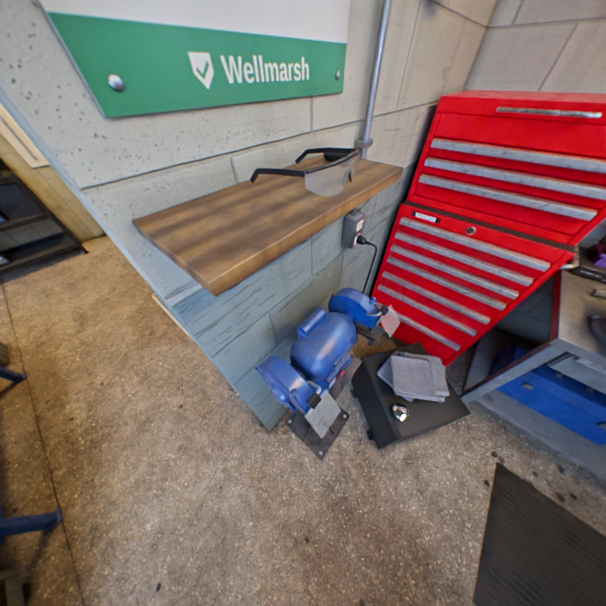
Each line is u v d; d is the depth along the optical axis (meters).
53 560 0.953
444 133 0.798
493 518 1.029
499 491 1.095
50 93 0.189
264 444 1.243
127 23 0.199
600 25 0.724
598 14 0.716
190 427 1.306
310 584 0.903
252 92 0.310
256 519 1.036
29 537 1.001
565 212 0.699
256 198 0.319
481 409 1.362
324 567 0.934
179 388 1.467
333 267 0.839
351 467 1.168
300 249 0.605
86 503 1.079
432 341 1.366
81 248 2.506
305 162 0.441
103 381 1.504
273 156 0.393
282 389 0.488
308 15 0.318
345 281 1.026
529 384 1.094
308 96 0.389
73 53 0.186
